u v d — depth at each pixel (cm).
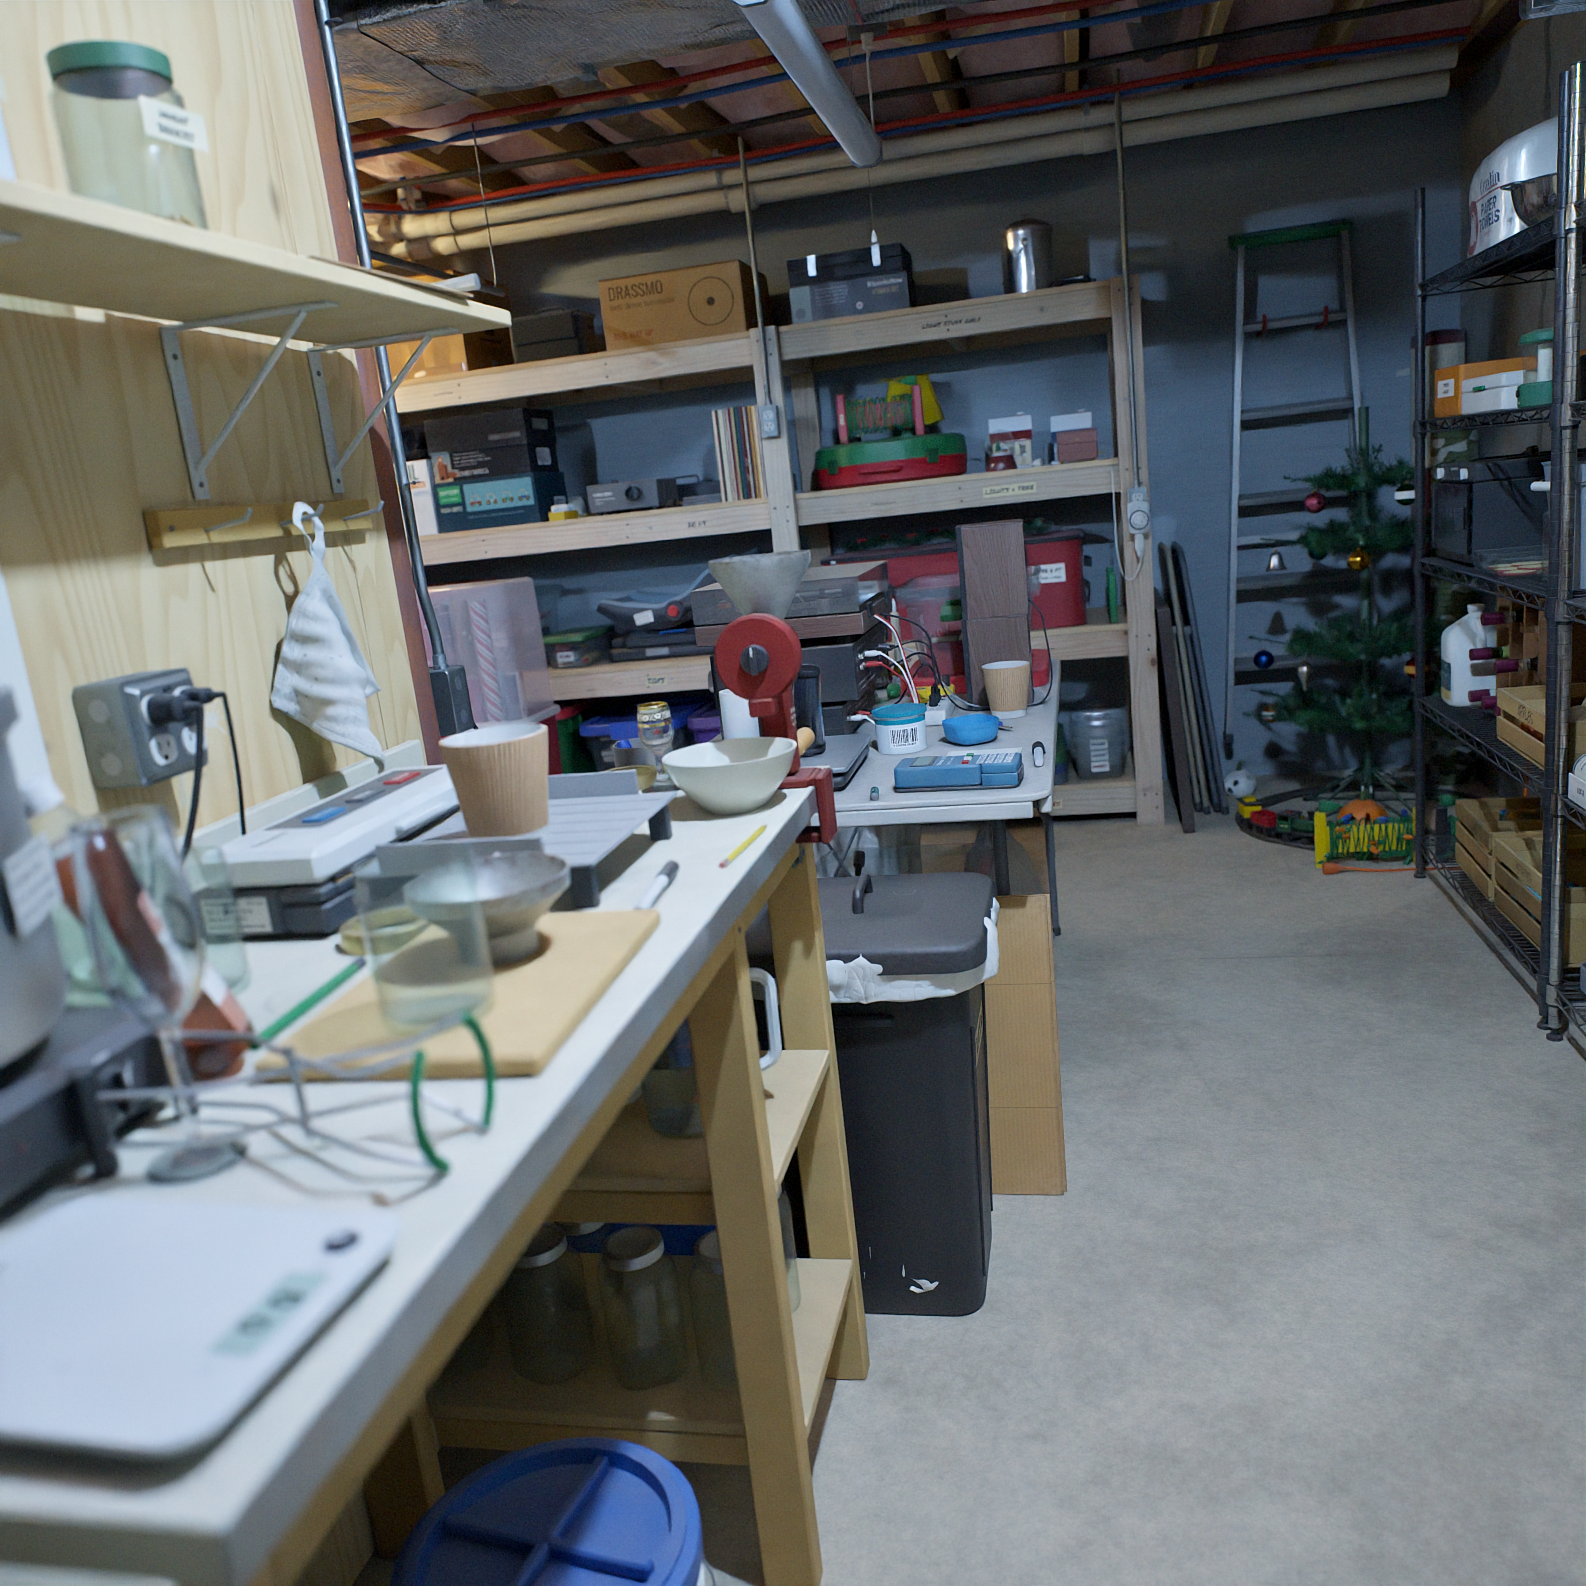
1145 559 428.4
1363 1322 187.7
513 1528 127.7
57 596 122.4
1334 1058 267.7
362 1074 72.8
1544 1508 152.5
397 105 282.4
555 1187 87.6
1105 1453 168.4
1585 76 224.3
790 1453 147.3
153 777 124.9
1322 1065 265.3
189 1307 60.4
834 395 500.4
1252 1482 161.1
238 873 120.2
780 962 173.8
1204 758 476.5
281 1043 92.0
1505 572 289.4
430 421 474.7
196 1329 58.6
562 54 264.3
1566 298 233.4
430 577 553.7
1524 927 287.4
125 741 123.3
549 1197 86.6
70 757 122.9
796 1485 148.2
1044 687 308.8
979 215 474.2
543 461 483.7
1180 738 428.7
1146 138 418.3
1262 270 459.3
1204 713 487.3
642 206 455.0
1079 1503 160.8
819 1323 169.2
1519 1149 227.2
